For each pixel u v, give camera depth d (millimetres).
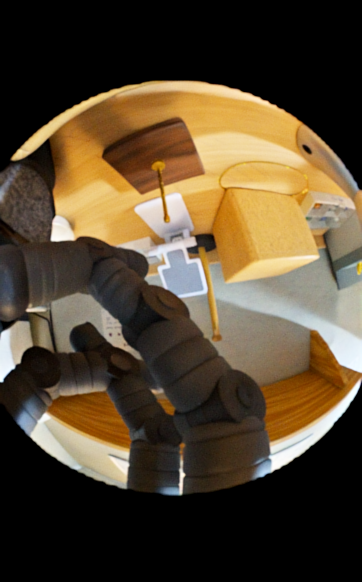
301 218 168
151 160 108
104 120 58
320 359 260
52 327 515
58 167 90
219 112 62
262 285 388
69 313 507
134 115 62
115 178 138
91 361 53
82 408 305
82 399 363
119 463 367
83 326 66
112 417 285
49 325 514
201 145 108
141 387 56
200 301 418
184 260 241
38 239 85
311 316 341
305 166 104
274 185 162
